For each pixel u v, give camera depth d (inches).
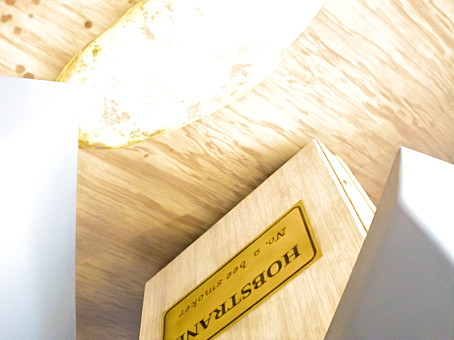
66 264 2.91
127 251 9.43
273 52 6.60
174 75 6.31
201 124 8.37
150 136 6.99
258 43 6.39
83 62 6.41
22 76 7.27
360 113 8.93
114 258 9.45
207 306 7.25
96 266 9.46
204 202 9.21
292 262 6.52
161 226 9.29
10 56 7.06
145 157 8.47
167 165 8.64
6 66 7.13
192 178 8.89
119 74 6.27
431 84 8.92
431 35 8.39
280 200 7.89
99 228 9.02
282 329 5.77
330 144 9.14
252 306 6.47
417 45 8.44
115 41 6.32
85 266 9.41
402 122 9.23
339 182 7.16
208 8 6.13
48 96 2.23
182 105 6.59
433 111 9.25
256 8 6.18
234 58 6.42
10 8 6.70
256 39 6.35
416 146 9.58
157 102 6.45
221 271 7.66
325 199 7.00
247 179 9.15
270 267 6.80
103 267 9.51
